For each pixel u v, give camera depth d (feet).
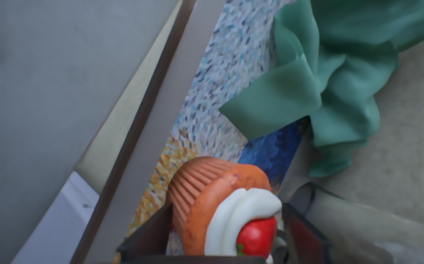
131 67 0.361
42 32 0.291
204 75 0.594
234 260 0.330
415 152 0.999
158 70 0.562
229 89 0.656
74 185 2.289
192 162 0.633
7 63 0.282
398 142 1.039
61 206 2.062
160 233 0.481
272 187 0.937
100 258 0.580
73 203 2.000
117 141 2.594
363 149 1.111
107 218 0.559
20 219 0.336
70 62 0.315
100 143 2.833
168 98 0.559
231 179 0.523
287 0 0.688
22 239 0.346
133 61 0.360
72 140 0.343
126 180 0.558
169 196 0.607
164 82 0.542
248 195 0.516
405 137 1.029
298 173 1.038
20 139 0.309
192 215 0.501
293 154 0.958
